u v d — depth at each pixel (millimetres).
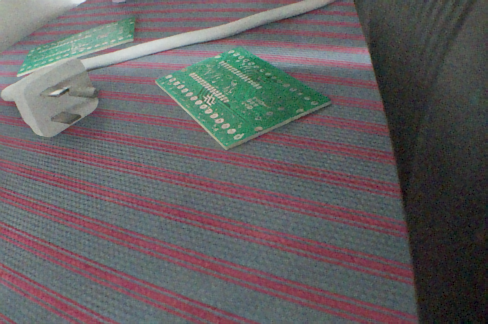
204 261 145
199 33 267
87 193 187
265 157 176
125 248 158
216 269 141
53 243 169
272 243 143
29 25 405
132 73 262
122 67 272
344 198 149
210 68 237
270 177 166
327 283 127
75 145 218
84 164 204
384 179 151
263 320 124
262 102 201
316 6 269
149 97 235
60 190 194
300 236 142
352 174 157
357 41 229
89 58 279
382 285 121
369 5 104
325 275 129
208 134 196
